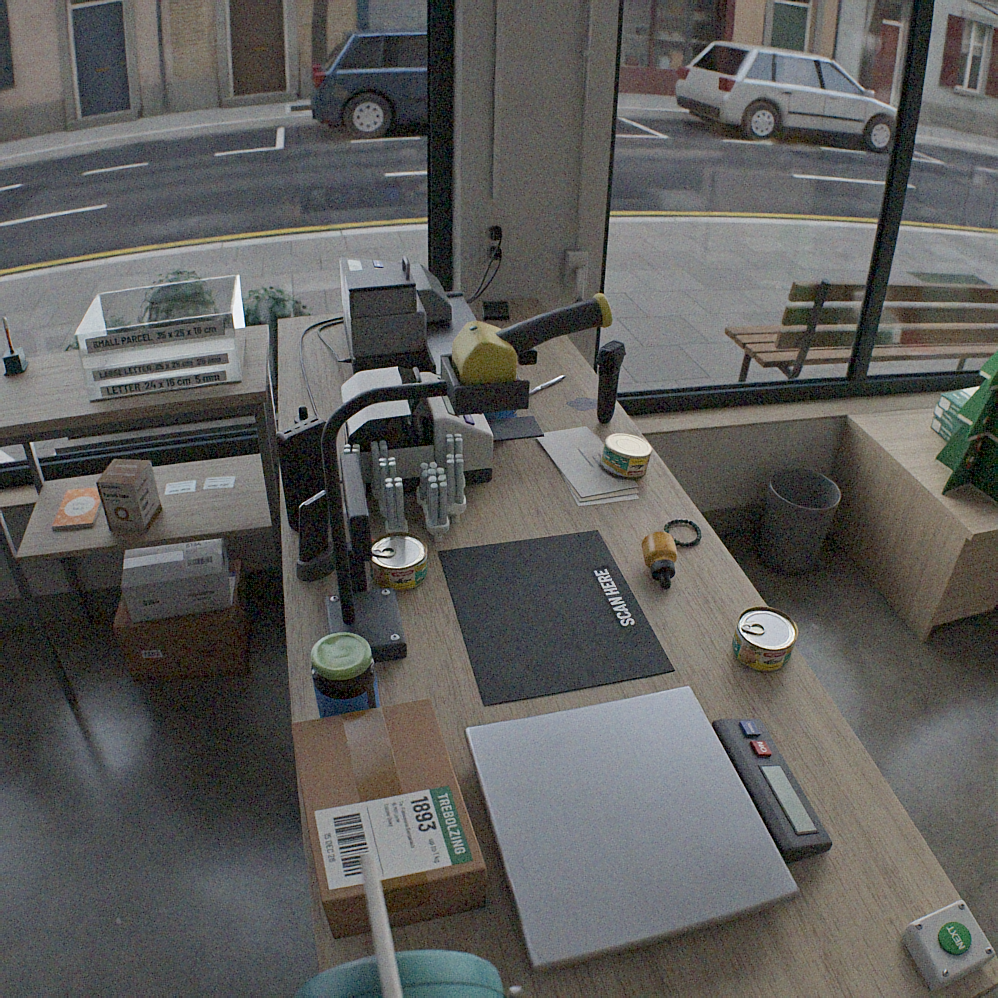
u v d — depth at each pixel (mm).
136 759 2005
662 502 1387
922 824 1873
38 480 2099
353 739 853
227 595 2175
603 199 2104
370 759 832
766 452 2752
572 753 892
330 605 1109
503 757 886
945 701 2229
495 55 1803
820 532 2602
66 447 2438
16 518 2186
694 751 894
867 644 2442
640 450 1433
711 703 1017
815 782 908
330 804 782
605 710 945
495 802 835
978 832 1834
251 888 1724
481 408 899
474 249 2103
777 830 810
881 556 2625
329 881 708
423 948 737
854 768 923
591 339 2343
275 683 2269
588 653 1087
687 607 1169
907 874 792
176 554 2180
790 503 2553
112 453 2292
